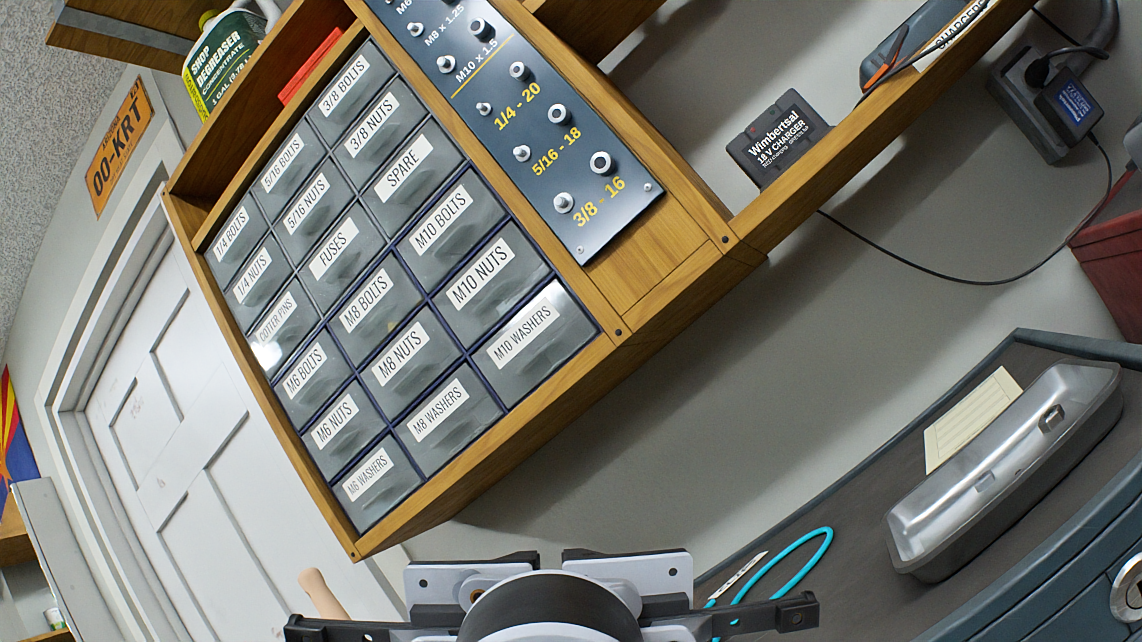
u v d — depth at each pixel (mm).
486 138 625
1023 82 534
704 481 758
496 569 217
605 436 806
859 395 684
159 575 1365
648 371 783
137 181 1197
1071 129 484
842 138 503
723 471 749
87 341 1319
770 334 724
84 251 1317
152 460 1360
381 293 700
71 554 1378
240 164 911
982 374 576
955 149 628
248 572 1210
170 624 1318
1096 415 246
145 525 1374
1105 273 486
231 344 791
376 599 965
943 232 639
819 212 670
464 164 658
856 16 663
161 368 1324
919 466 496
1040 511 253
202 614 1310
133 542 1376
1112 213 467
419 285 683
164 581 1357
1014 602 212
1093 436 248
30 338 1487
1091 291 563
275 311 767
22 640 1687
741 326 737
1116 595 187
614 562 217
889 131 572
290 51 796
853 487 612
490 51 621
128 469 1404
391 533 696
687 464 766
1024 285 601
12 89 1039
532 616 155
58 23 770
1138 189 433
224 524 1232
